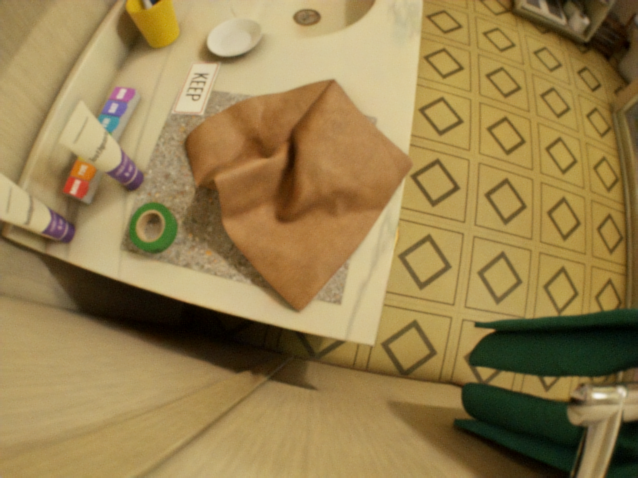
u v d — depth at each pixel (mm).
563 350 224
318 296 444
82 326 452
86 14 431
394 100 515
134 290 839
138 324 781
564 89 1504
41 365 204
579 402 104
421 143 1404
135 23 533
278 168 435
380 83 522
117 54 518
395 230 466
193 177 483
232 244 460
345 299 444
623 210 1337
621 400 96
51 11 353
